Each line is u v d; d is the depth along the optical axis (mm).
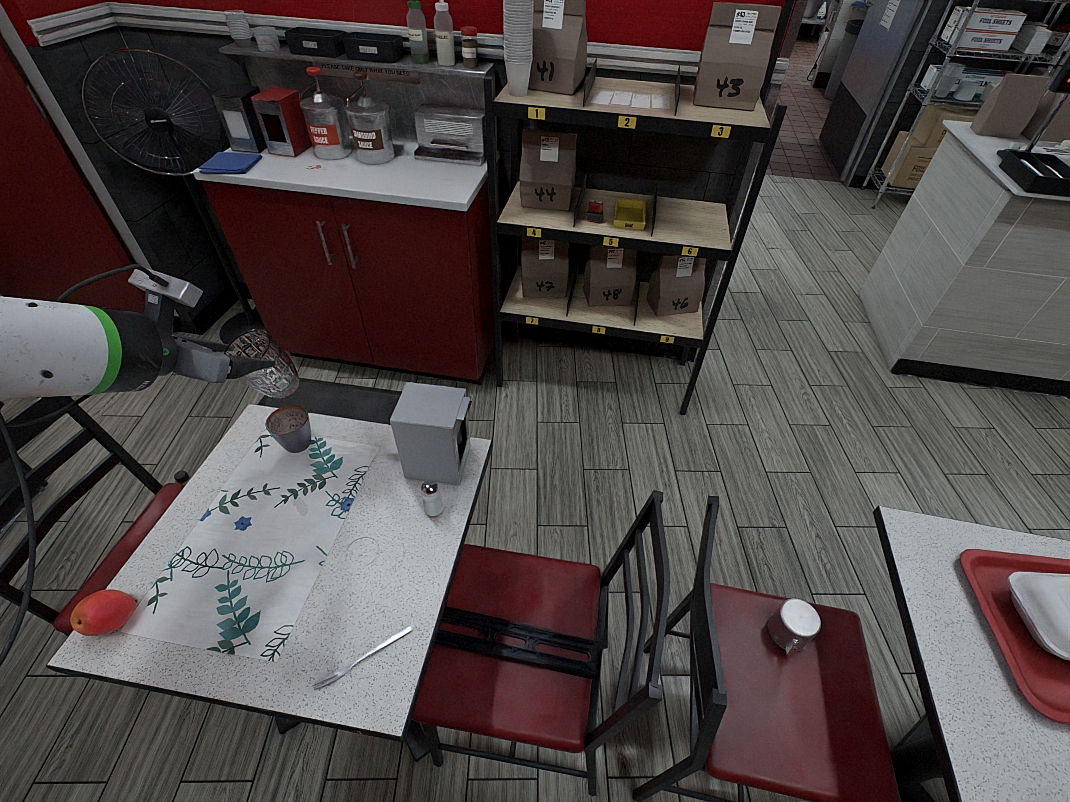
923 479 2114
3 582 1081
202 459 2062
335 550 1006
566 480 2051
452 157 1945
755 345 2672
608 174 2024
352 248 1919
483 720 1054
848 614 1231
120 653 866
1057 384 2447
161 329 678
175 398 2283
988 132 2249
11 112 1842
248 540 1014
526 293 2158
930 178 2482
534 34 1557
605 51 1723
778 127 1468
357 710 820
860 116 3886
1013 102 2167
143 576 958
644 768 1407
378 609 931
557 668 1121
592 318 2089
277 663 864
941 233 2332
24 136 1901
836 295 3014
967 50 3098
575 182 2068
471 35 1687
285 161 1880
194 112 1931
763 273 3151
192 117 1935
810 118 5161
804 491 2053
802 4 1569
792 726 1066
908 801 1348
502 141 2008
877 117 3719
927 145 3505
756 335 2730
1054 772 795
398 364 2306
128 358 612
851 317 2869
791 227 3570
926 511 2008
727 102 1568
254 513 1054
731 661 1149
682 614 1367
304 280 2066
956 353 2432
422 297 2021
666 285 2030
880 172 3952
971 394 2473
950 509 2018
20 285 2501
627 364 2538
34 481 1152
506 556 1303
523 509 1954
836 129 4321
